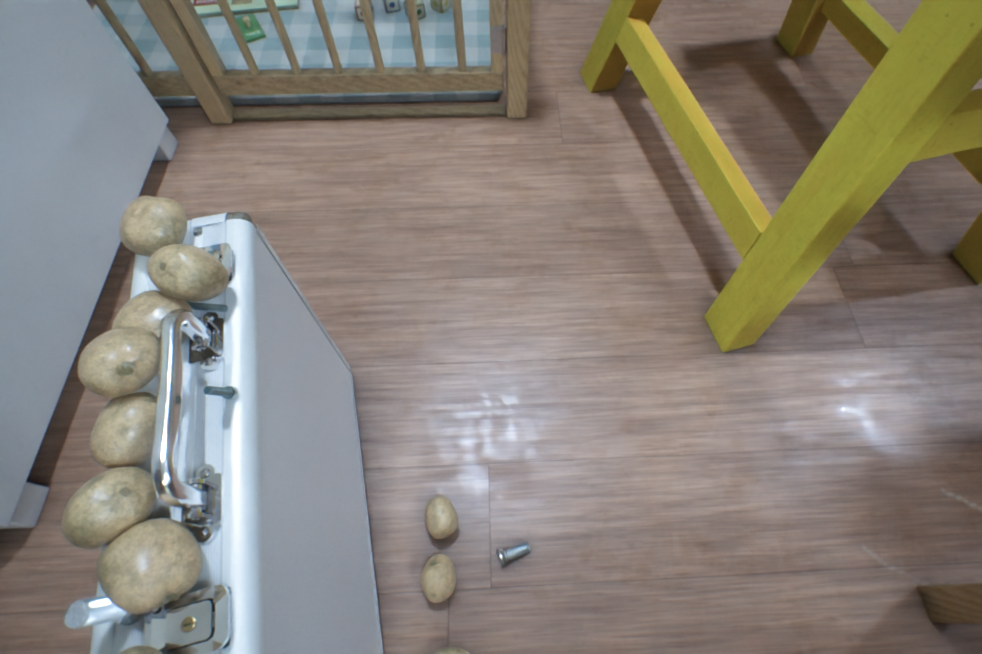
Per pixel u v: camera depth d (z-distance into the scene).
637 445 0.743
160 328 0.368
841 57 1.174
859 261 0.904
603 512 0.699
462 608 0.642
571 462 0.730
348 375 0.743
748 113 1.080
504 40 0.913
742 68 1.150
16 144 0.659
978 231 0.847
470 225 0.928
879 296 0.870
